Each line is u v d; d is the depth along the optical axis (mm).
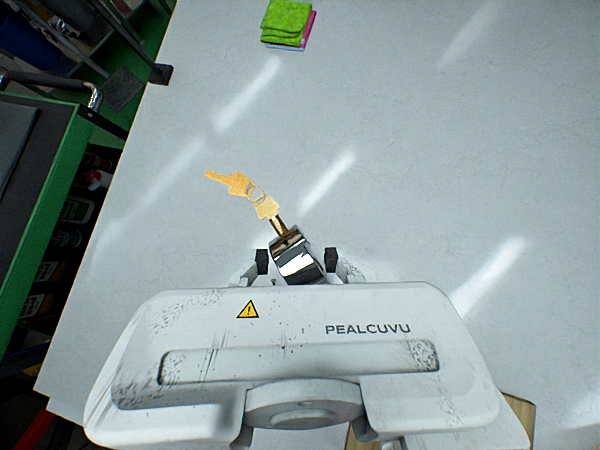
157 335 113
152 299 129
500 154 451
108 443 76
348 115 510
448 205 449
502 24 496
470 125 469
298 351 110
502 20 498
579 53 464
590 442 361
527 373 386
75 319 516
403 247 447
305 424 98
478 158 456
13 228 486
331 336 114
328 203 482
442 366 103
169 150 558
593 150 430
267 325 118
